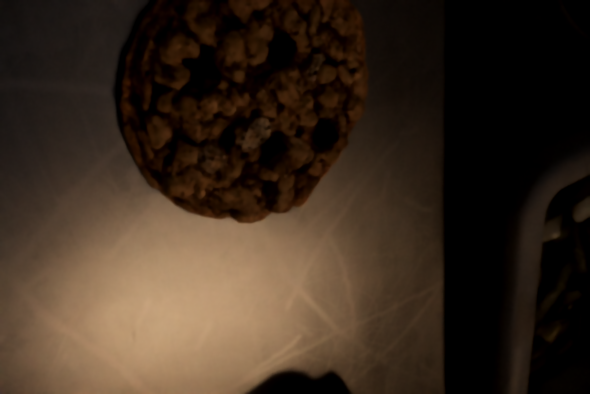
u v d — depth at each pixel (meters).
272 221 0.237
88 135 0.187
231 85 0.194
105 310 0.214
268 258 0.243
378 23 0.227
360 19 0.212
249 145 0.201
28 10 0.166
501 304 0.284
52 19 0.169
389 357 0.309
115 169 0.196
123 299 0.216
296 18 0.194
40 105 0.176
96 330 0.215
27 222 0.188
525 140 0.306
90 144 0.188
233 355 0.253
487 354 0.337
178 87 0.185
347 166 0.246
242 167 0.220
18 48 0.168
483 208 0.297
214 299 0.237
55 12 0.169
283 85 0.201
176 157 0.194
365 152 0.248
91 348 0.217
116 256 0.208
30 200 0.185
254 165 0.210
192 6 0.178
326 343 0.280
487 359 0.338
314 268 0.258
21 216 0.186
